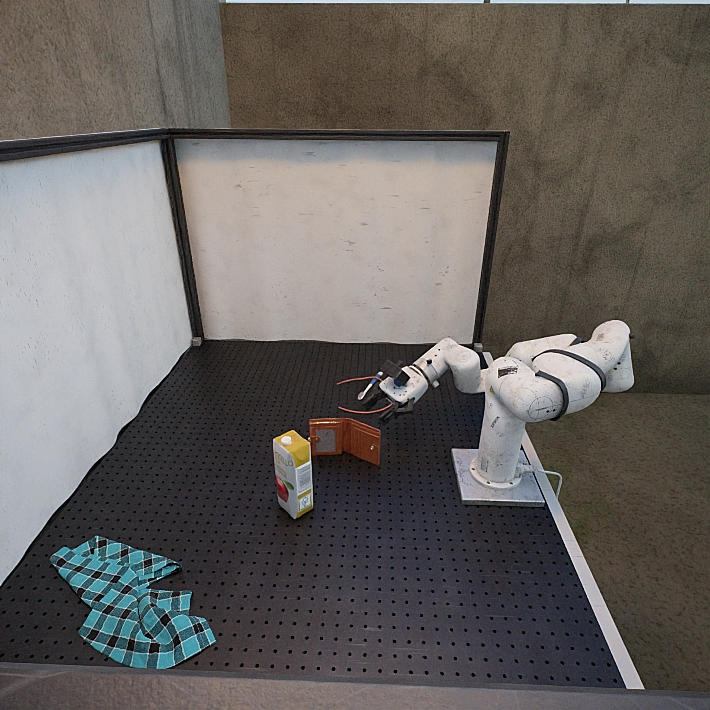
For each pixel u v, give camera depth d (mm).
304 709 51
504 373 1038
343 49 2391
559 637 845
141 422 1416
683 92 2435
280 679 53
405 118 2524
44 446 1056
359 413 1465
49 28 1114
